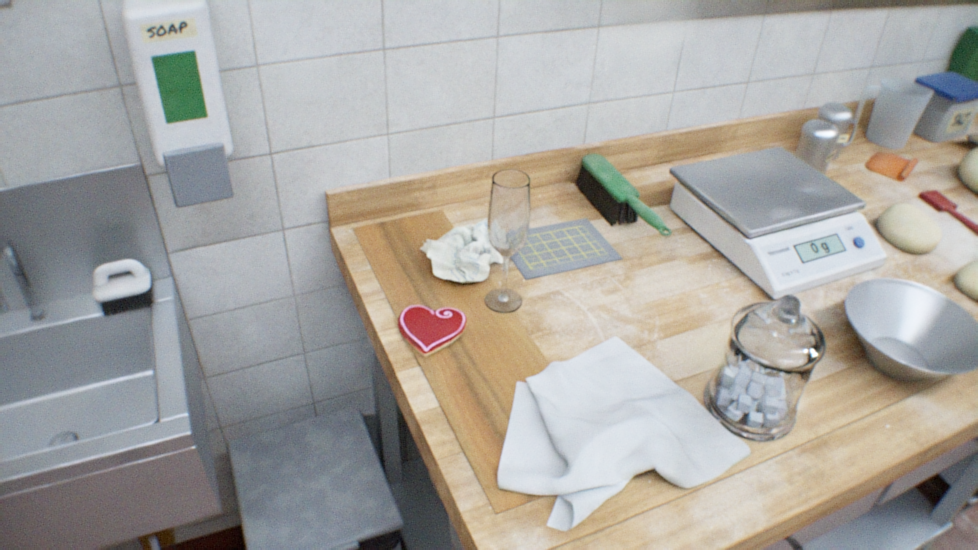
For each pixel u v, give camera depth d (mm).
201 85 912
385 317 1032
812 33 1443
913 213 1223
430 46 1117
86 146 981
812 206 1169
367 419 1579
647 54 1302
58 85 916
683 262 1172
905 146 1591
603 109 1337
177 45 869
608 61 1276
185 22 856
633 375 952
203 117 938
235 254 1193
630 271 1146
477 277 1110
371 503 1256
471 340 995
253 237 1188
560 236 1215
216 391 1351
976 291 1103
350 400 1520
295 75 1054
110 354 1110
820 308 1086
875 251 1164
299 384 1431
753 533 761
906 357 998
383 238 1190
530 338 1003
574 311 1059
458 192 1282
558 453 835
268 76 1037
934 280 1159
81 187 1000
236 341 1301
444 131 1222
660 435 822
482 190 1302
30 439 1027
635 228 1250
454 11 1098
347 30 1046
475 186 1290
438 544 1473
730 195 1185
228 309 1252
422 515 1529
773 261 1100
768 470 830
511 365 958
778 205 1166
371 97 1128
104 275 1052
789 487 810
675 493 801
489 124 1252
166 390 949
